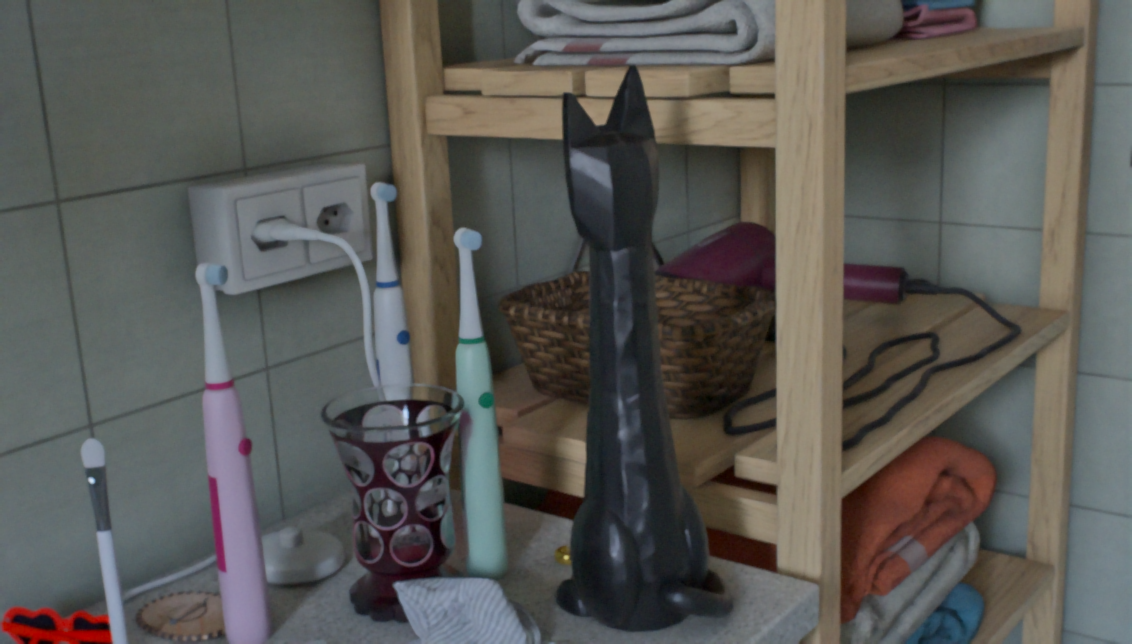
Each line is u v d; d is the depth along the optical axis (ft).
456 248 3.664
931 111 4.532
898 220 4.702
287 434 3.238
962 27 3.972
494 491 2.806
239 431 2.519
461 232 2.678
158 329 2.893
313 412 3.300
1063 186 4.169
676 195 4.567
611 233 2.456
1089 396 4.427
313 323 3.263
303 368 3.254
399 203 3.416
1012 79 4.336
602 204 2.442
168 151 2.858
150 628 2.678
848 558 3.266
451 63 3.556
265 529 3.194
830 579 2.929
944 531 3.669
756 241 4.352
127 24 2.738
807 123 2.641
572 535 2.636
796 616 2.689
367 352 2.824
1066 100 4.101
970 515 3.825
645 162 2.464
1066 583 4.634
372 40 3.309
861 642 3.299
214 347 2.476
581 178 2.441
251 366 3.119
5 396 2.617
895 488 3.551
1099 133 4.206
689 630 2.591
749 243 4.321
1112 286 4.294
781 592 2.734
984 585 4.353
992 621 4.109
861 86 2.762
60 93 2.634
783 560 2.931
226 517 2.540
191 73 2.881
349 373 3.386
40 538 2.720
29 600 2.716
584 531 2.583
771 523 2.959
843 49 2.656
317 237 2.845
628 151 2.453
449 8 3.523
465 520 2.833
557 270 4.059
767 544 3.416
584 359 3.436
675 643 2.542
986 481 3.918
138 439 2.886
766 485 3.742
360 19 3.267
